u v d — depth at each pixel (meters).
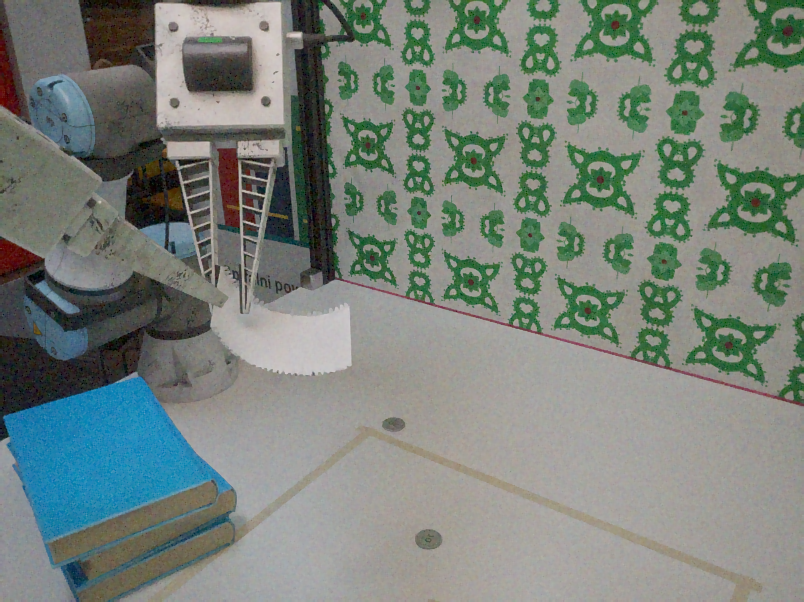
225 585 0.680
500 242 1.089
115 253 0.370
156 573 0.686
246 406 0.948
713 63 0.843
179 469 0.689
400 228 1.186
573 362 1.032
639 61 0.888
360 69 1.120
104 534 0.638
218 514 0.715
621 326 1.026
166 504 0.662
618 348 1.041
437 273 1.176
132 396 0.805
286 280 1.648
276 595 0.669
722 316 0.941
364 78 1.122
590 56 0.919
